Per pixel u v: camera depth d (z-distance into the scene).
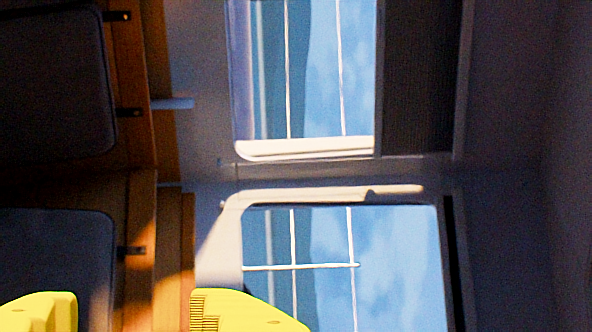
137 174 3.630
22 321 0.196
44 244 3.352
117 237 3.507
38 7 3.210
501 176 3.892
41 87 3.337
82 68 3.326
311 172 3.879
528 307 3.755
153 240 3.476
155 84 3.642
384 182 3.888
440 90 3.680
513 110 3.757
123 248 3.457
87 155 3.501
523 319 3.744
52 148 3.465
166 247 3.739
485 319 3.745
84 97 3.382
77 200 3.595
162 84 3.643
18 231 3.377
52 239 3.365
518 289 3.774
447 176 3.893
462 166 3.883
